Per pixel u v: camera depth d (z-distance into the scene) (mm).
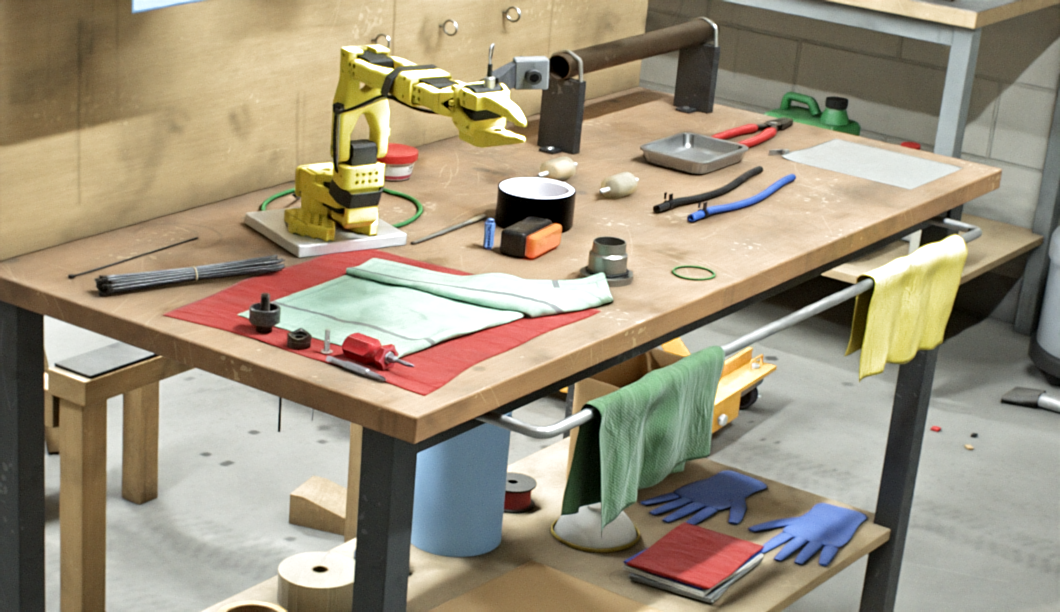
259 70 2679
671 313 2434
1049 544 3903
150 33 2509
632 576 3065
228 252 2512
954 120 4262
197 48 2579
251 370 2200
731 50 5240
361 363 2210
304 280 2437
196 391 4301
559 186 2703
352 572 2938
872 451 4251
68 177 2473
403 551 2215
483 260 2548
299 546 3689
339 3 2763
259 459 4015
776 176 2973
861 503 4015
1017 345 4884
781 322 2552
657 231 2701
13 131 2385
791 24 5127
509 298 2381
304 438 4120
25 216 2438
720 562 3083
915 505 4023
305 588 2892
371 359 2197
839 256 2742
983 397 4566
